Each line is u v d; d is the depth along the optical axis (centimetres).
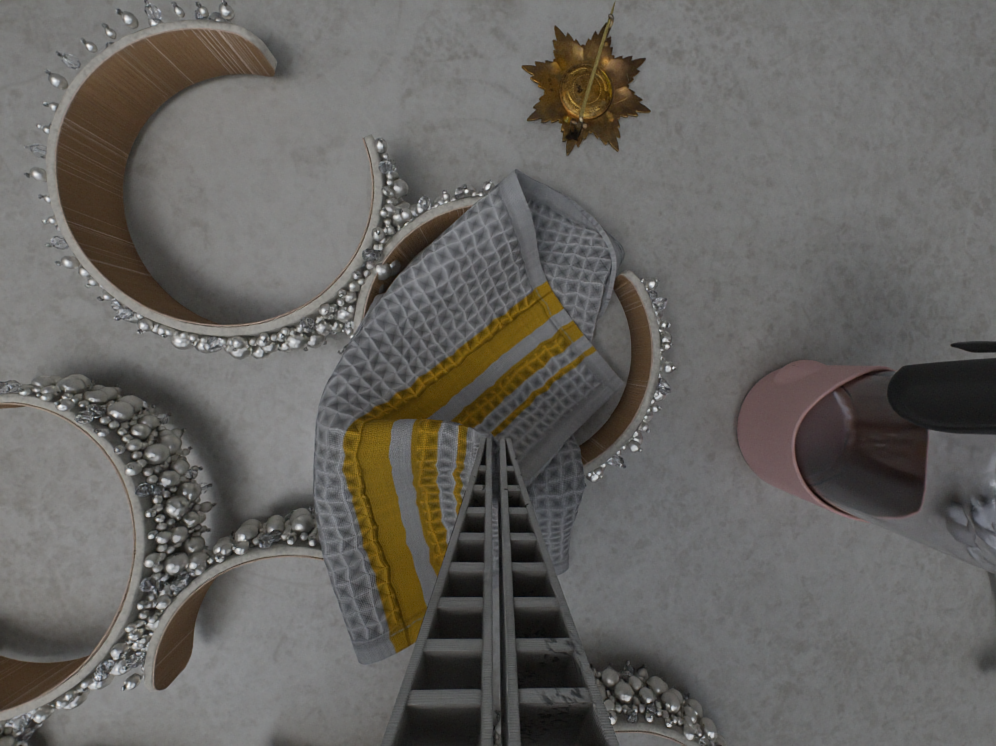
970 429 11.3
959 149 23.4
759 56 22.5
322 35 20.9
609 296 20.3
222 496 21.3
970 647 24.4
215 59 19.2
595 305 20.6
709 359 22.8
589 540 22.7
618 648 23.0
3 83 20.0
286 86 20.9
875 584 23.9
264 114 20.9
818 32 22.7
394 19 21.1
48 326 20.5
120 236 19.5
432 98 21.4
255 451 21.3
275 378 21.3
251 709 21.7
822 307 23.2
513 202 16.8
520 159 21.8
